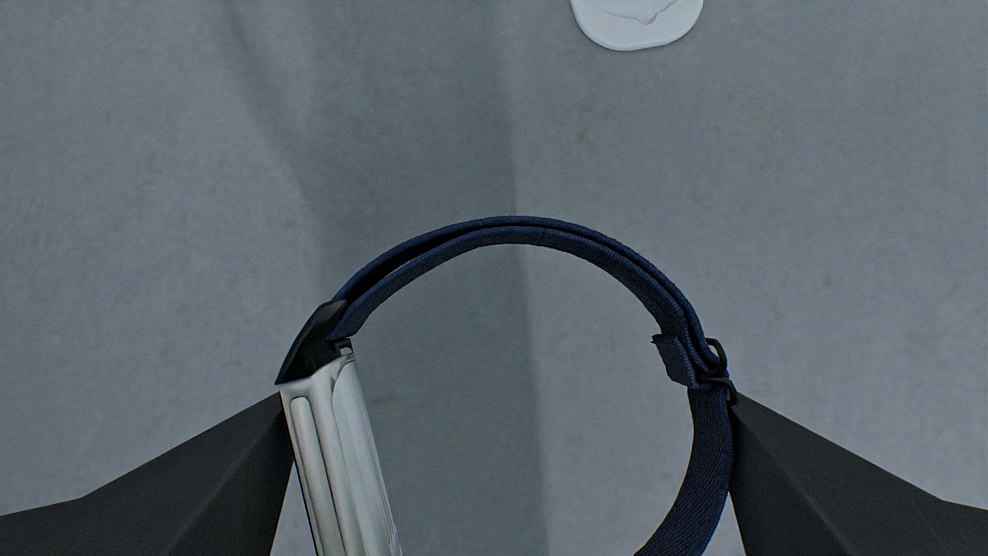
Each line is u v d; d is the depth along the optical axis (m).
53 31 0.280
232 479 0.099
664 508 0.256
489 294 0.265
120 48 0.278
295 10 0.278
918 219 0.264
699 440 0.132
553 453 0.259
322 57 0.276
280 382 0.116
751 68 0.272
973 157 0.266
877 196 0.265
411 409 0.262
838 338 0.261
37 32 0.280
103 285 0.269
